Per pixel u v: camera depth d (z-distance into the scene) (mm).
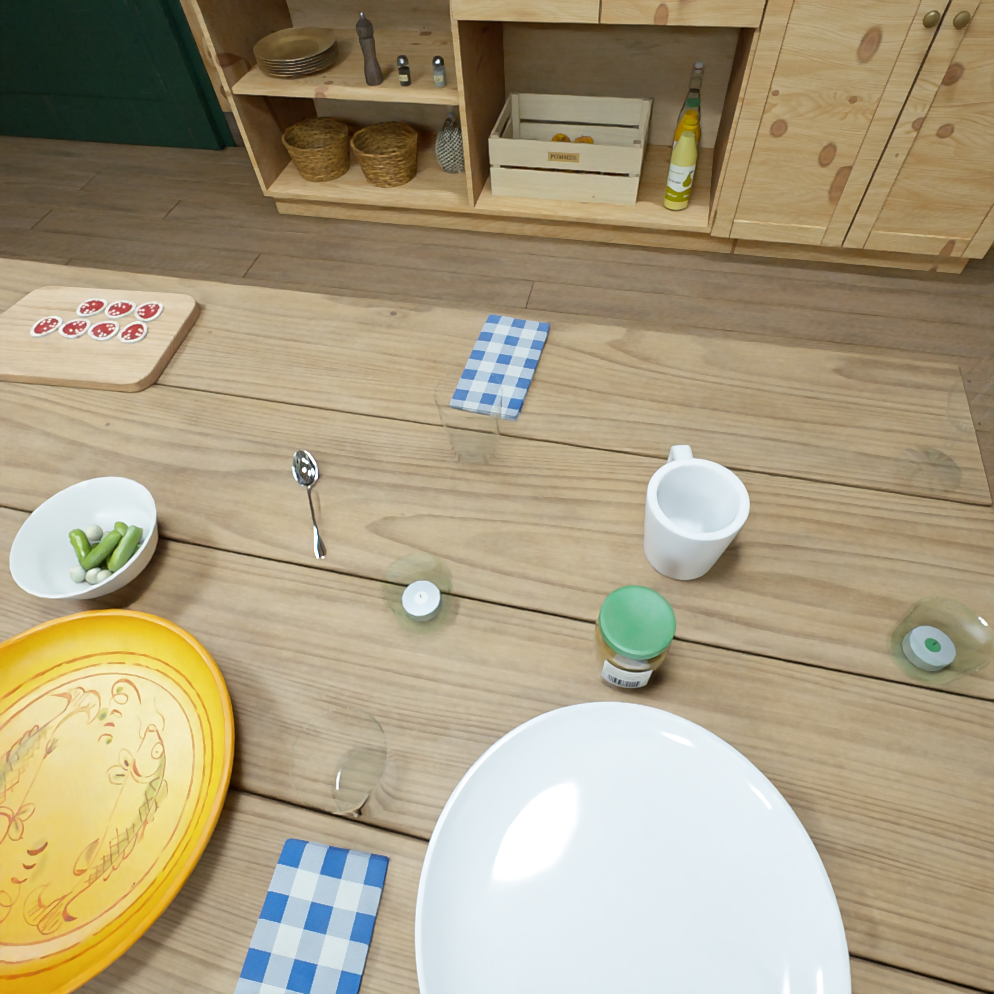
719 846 482
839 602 601
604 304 2011
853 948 451
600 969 443
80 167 2724
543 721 523
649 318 1961
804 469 691
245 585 647
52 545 649
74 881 487
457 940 454
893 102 1610
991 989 435
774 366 783
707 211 2067
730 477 576
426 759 540
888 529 643
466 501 692
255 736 559
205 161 2692
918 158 1706
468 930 459
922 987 436
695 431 731
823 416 733
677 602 610
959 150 1669
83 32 2440
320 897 480
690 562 581
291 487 717
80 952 455
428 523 678
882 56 1545
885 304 1939
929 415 725
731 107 1860
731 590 614
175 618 630
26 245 2395
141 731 551
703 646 585
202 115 2611
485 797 504
